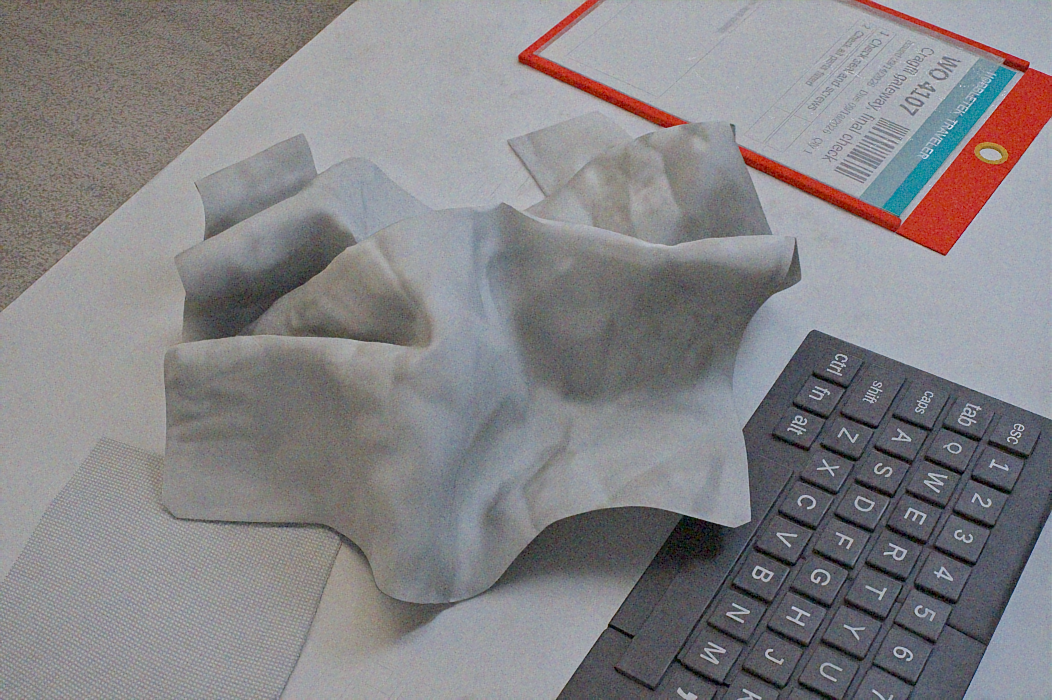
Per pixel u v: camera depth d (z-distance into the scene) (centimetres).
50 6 219.0
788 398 53.7
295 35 212.0
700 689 44.6
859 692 44.1
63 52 210.2
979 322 57.6
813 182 63.1
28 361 56.9
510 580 49.3
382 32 72.6
